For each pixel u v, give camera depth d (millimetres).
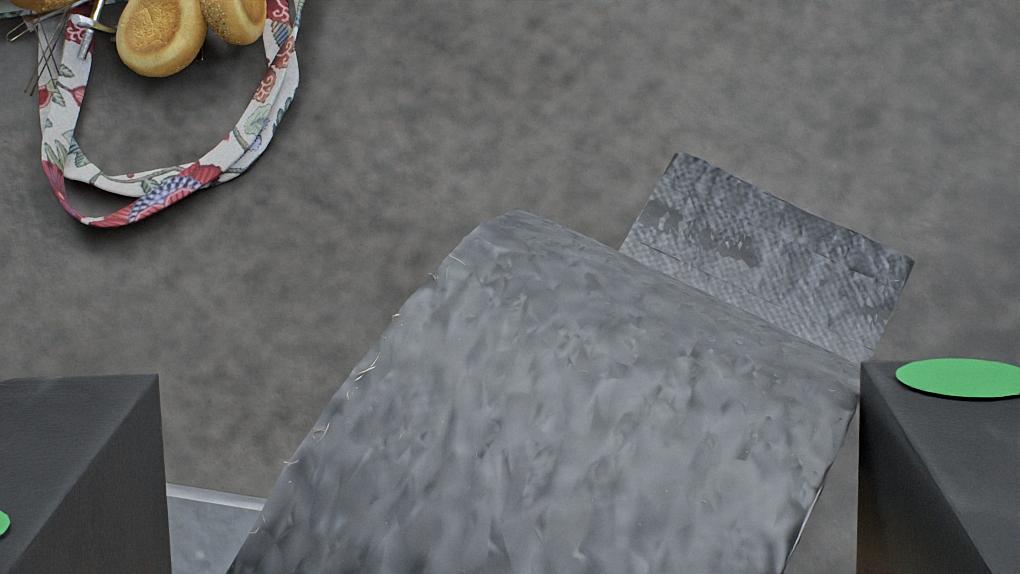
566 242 134
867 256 199
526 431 113
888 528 116
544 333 120
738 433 117
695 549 109
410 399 113
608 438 114
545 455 112
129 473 118
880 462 119
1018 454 106
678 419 116
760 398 120
